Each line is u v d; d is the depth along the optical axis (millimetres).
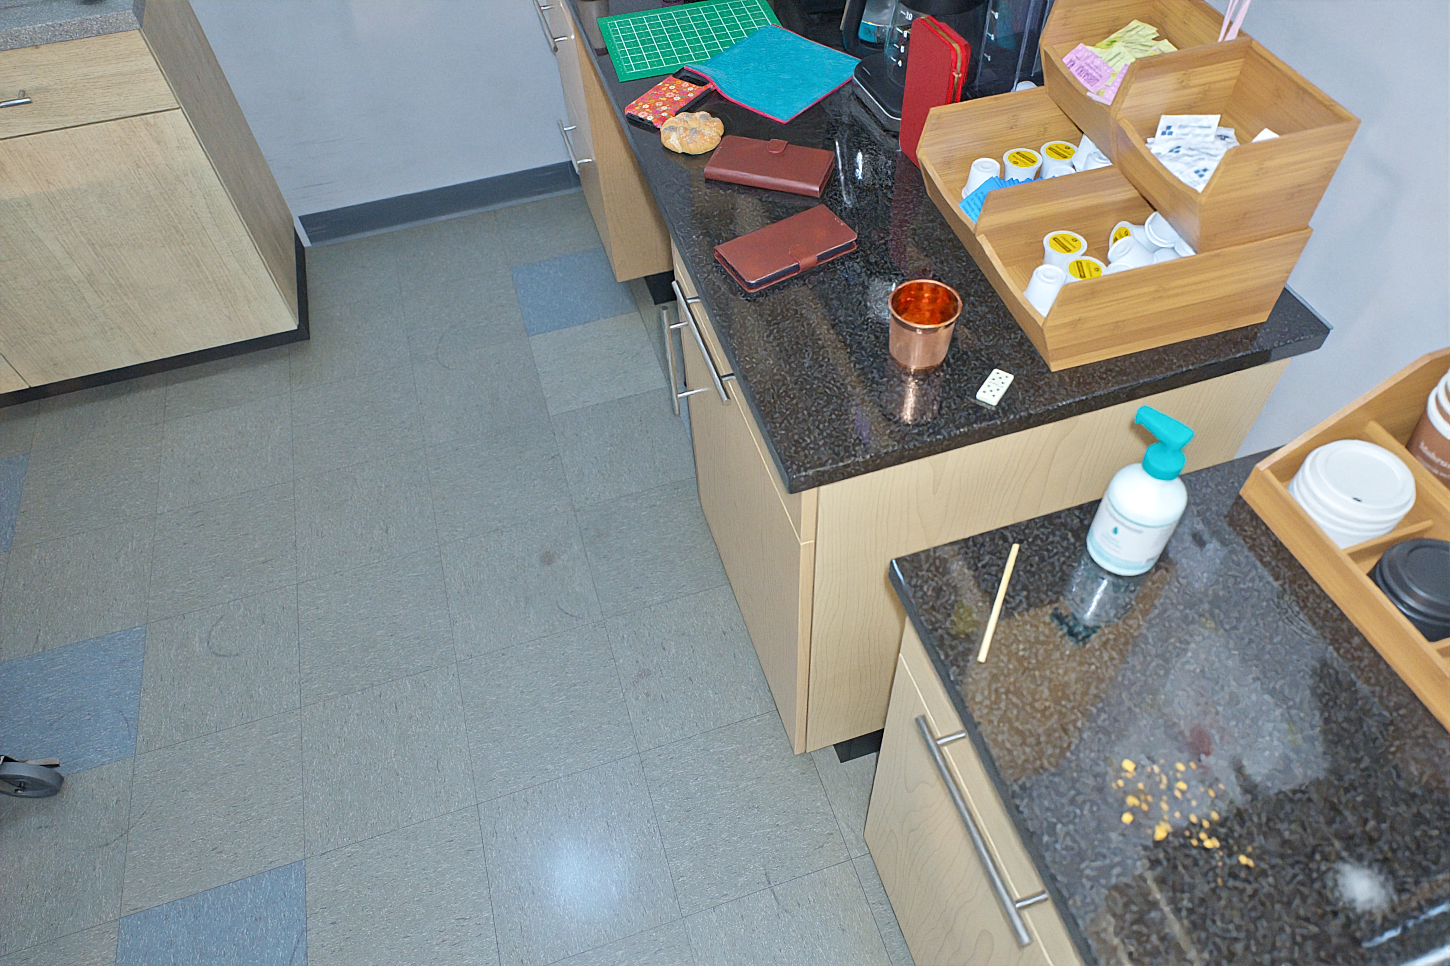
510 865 1674
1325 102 977
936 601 919
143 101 1933
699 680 1881
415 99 2588
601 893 1638
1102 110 1101
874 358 1130
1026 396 1082
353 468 2263
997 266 1134
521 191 2881
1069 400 1076
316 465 2274
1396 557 860
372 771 1792
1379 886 745
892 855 1404
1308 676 856
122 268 2175
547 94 2687
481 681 1899
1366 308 1079
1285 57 1097
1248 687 851
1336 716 832
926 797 1143
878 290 1206
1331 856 760
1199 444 1277
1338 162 980
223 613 2024
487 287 2662
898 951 1563
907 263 1236
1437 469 910
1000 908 984
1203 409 1213
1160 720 835
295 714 1871
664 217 1354
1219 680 856
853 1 1397
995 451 1141
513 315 2584
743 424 1320
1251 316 1127
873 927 1587
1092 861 764
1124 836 775
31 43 1788
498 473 2236
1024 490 1229
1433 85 941
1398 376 898
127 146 1987
